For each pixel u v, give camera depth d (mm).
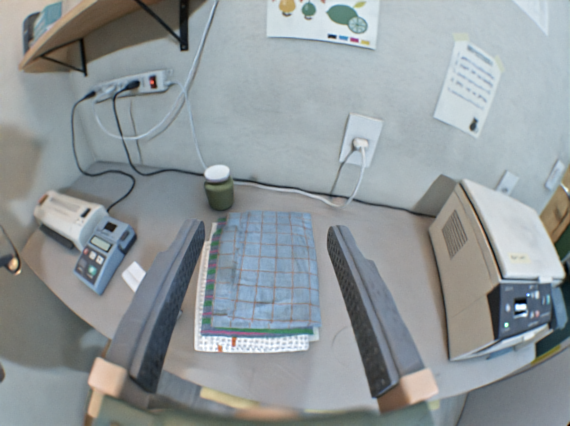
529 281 206
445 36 248
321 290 399
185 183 588
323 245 473
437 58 289
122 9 229
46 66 277
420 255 463
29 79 231
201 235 125
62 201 408
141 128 544
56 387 318
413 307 370
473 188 356
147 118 518
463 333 266
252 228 471
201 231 123
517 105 261
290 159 543
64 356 449
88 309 301
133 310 63
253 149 542
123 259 400
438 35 253
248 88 433
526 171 354
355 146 447
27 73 210
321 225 513
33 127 327
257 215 513
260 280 381
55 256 361
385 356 56
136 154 618
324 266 436
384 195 558
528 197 401
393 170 501
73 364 487
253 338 313
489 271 251
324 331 342
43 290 425
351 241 116
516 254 230
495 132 338
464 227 354
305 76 395
